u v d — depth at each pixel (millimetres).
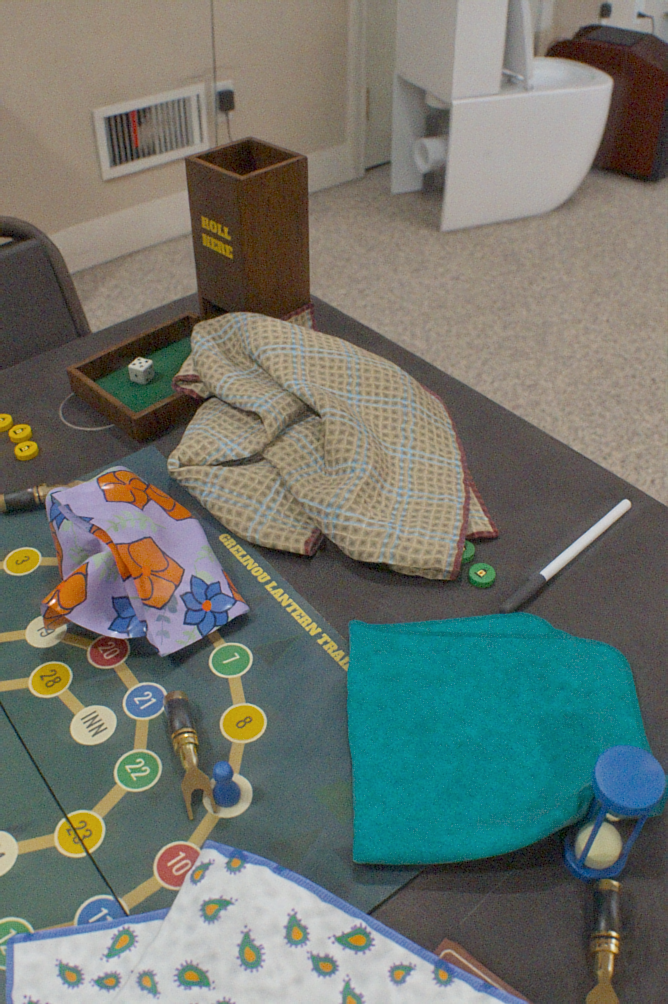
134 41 2169
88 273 2394
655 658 522
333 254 2484
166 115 2339
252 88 2486
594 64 2778
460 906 408
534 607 553
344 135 2811
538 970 383
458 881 417
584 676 502
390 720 474
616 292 2347
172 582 518
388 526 577
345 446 606
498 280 2381
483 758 457
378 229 2615
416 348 2109
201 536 554
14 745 467
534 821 411
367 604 554
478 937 396
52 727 477
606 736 472
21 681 500
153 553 521
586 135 2599
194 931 375
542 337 2159
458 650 514
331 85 2668
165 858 421
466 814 430
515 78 2460
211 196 676
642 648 528
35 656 514
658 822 440
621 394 1979
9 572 565
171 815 439
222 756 466
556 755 460
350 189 2850
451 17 2218
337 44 2597
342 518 576
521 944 393
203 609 522
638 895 410
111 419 689
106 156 2283
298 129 2676
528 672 502
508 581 570
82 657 514
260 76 2482
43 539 589
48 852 420
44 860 417
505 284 2364
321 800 448
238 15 2325
